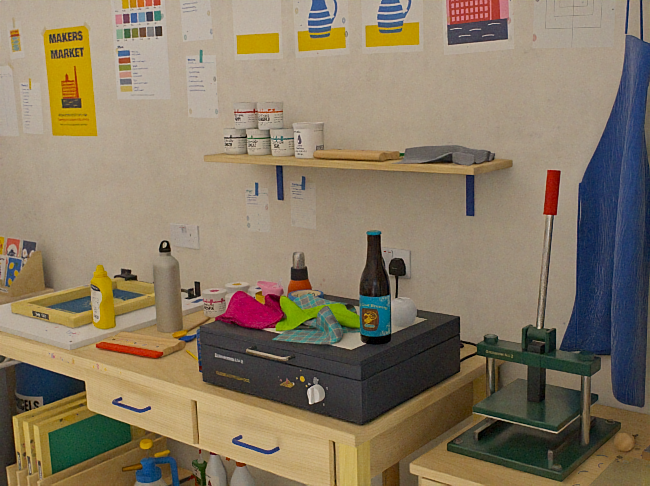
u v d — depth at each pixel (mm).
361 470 1933
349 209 2689
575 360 1929
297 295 2404
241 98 2894
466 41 2345
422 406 2072
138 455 3155
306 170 2770
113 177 3385
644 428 2097
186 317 2836
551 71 2211
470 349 2416
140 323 2719
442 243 2499
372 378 1915
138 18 3143
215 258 3101
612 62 2111
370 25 2528
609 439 2041
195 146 3069
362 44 2556
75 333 2628
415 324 2135
